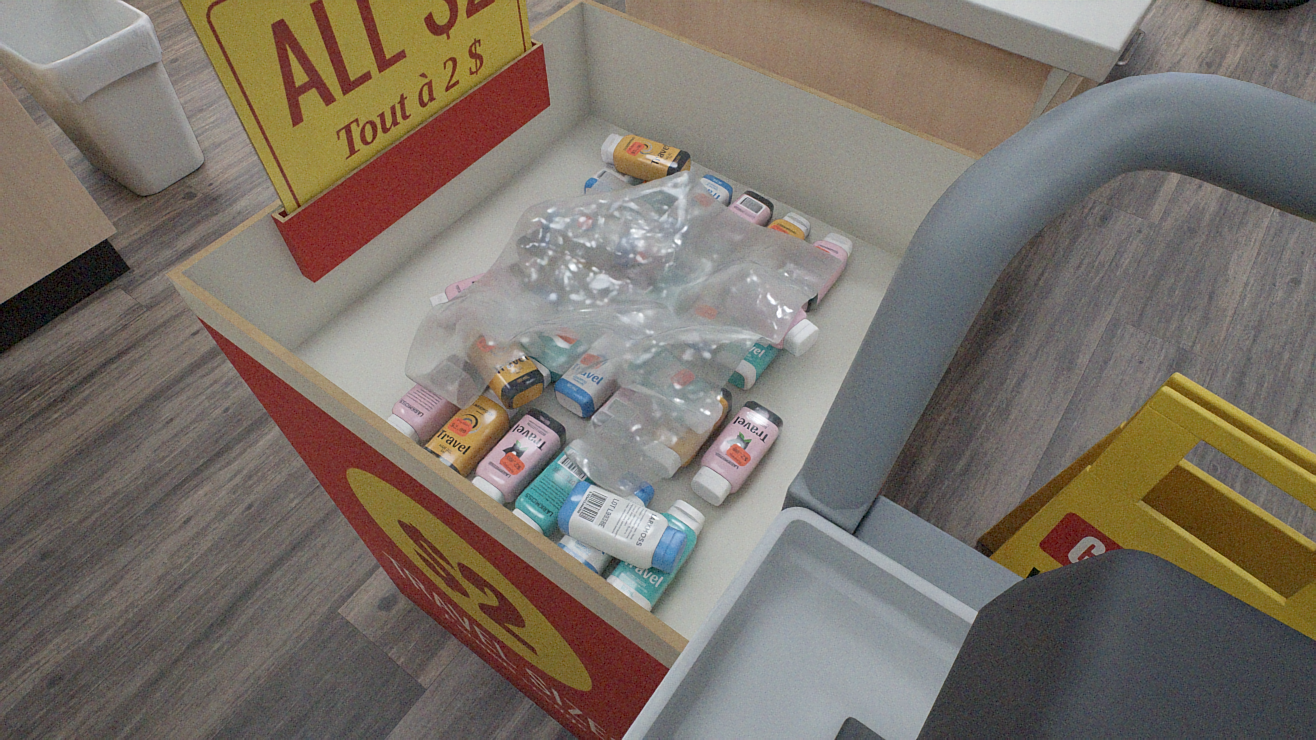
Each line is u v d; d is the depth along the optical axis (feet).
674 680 0.646
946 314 0.626
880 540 0.747
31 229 4.336
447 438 2.083
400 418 2.132
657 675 1.633
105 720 3.409
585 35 2.804
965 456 4.189
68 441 4.245
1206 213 5.306
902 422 0.682
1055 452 4.203
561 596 1.681
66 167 4.330
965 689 0.260
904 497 4.045
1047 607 0.250
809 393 2.288
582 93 2.965
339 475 2.434
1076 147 0.589
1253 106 0.573
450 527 1.914
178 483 4.094
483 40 2.366
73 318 4.759
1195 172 0.609
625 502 1.870
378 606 3.707
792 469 2.139
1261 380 4.484
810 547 0.764
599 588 1.470
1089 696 0.214
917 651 0.727
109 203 5.367
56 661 3.557
